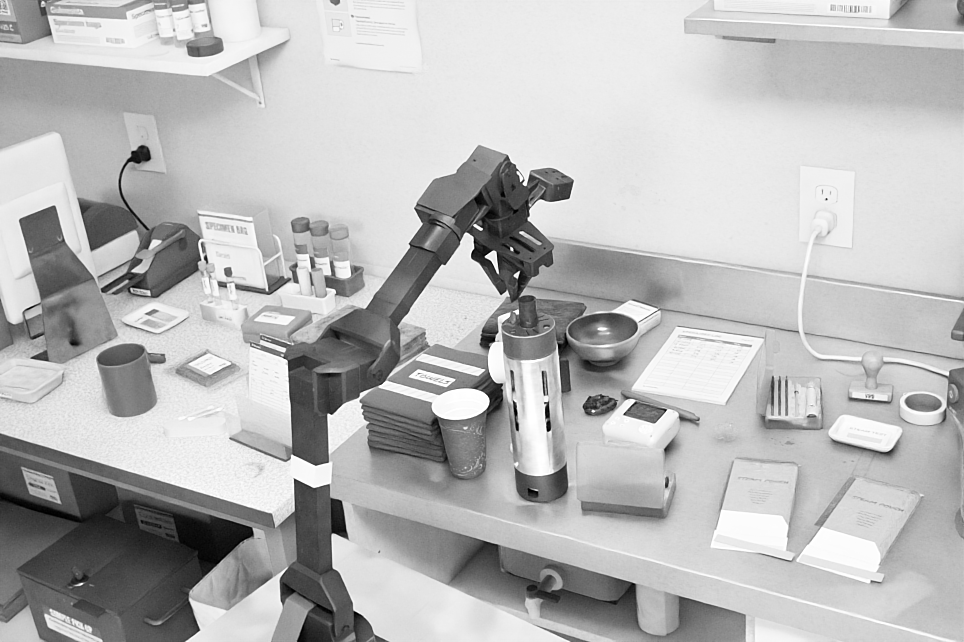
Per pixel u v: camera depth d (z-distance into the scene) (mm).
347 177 2508
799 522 1694
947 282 1988
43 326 2515
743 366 2052
